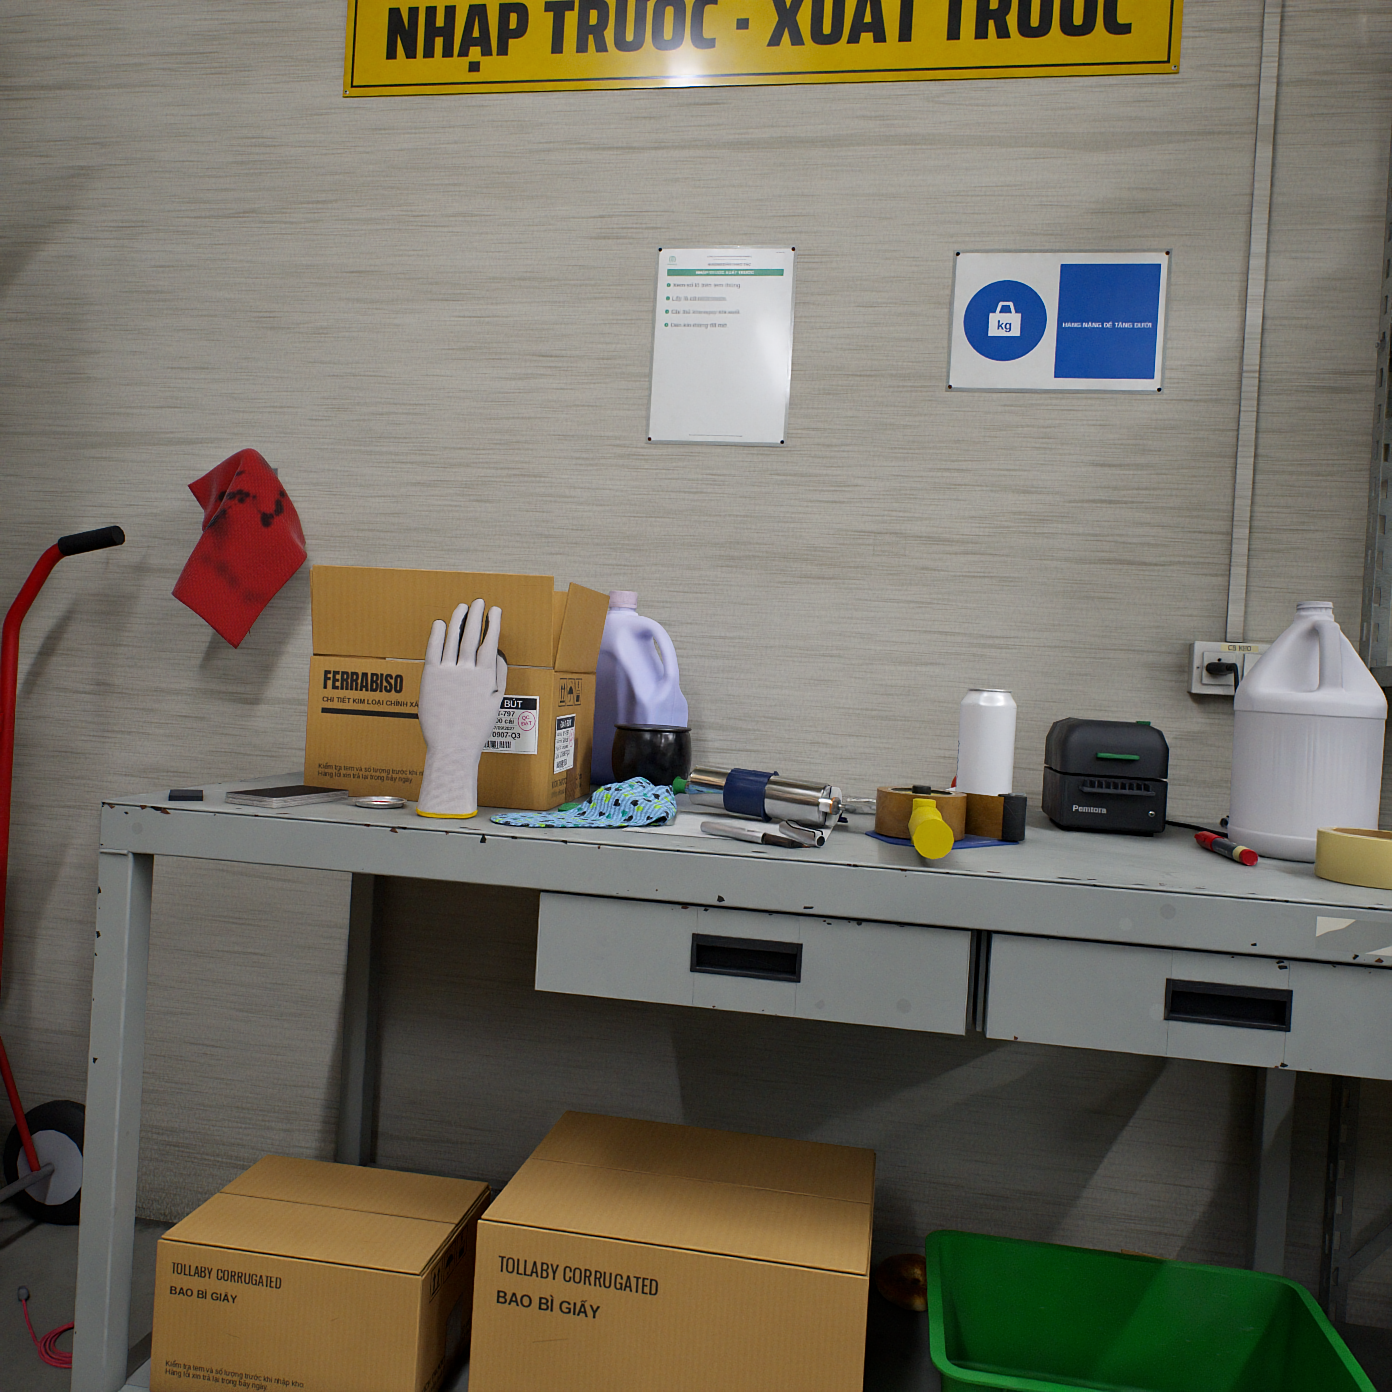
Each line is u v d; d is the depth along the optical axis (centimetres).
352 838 114.7
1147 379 163.5
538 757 130.8
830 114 171.2
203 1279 120.7
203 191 188.1
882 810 124.7
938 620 168.5
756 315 172.8
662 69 175.1
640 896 109.9
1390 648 158.4
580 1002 177.4
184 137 188.7
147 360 189.8
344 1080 176.9
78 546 179.2
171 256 189.1
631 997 110.6
